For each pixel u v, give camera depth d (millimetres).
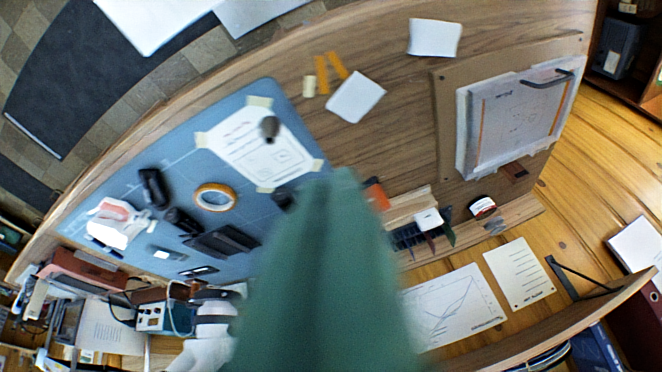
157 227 387
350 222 52
